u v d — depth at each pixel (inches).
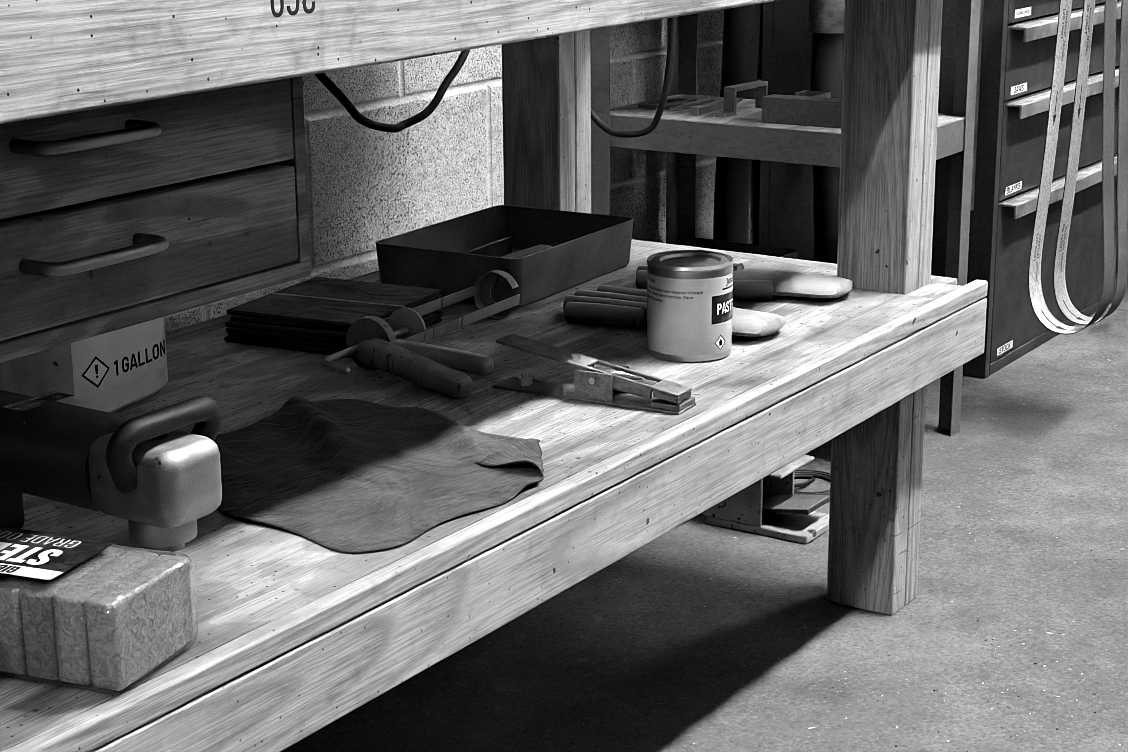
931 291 90.93
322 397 74.71
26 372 71.15
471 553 60.00
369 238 106.44
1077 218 146.60
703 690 86.71
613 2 63.49
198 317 96.24
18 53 43.55
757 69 129.31
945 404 123.66
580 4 61.91
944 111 132.46
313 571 57.12
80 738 47.23
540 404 73.55
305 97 100.47
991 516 108.27
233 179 55.94
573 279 91.88
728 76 128.74
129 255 51.07
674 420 71.42
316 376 77.60
